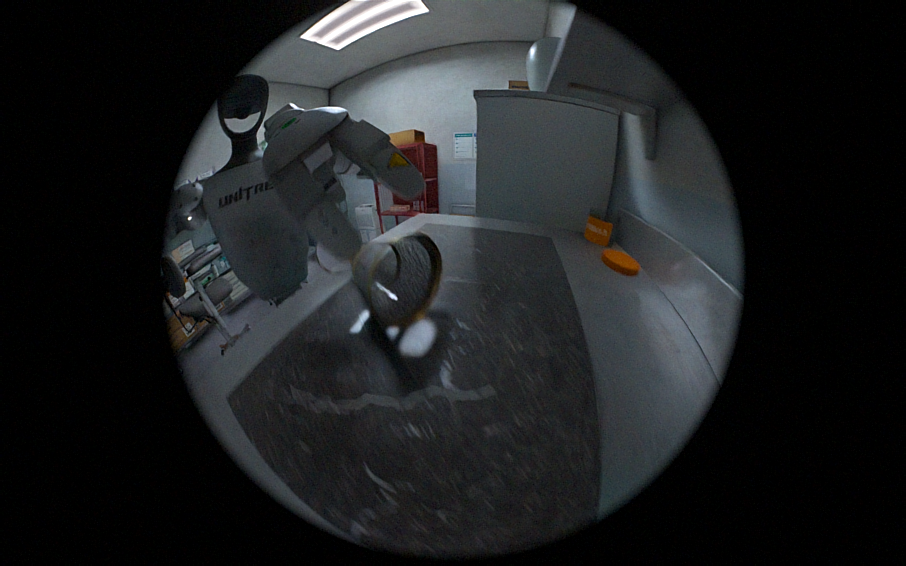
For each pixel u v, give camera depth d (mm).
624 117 284
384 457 78
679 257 167
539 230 437
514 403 112
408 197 115
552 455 74
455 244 354
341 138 100
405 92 1711
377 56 1302
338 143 106
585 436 79
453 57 1342
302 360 132
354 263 170
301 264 340
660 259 216
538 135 429
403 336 169
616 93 183
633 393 95
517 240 373
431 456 81
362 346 156
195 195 114
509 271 269
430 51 1334
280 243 281
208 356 691
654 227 236
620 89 164
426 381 130
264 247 252
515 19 699
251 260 235
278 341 145
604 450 66
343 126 108
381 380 128
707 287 105
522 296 219
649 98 138
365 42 966
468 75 1446
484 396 119
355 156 105
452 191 2263
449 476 70
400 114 1889
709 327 91
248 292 1305
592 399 102
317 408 98
